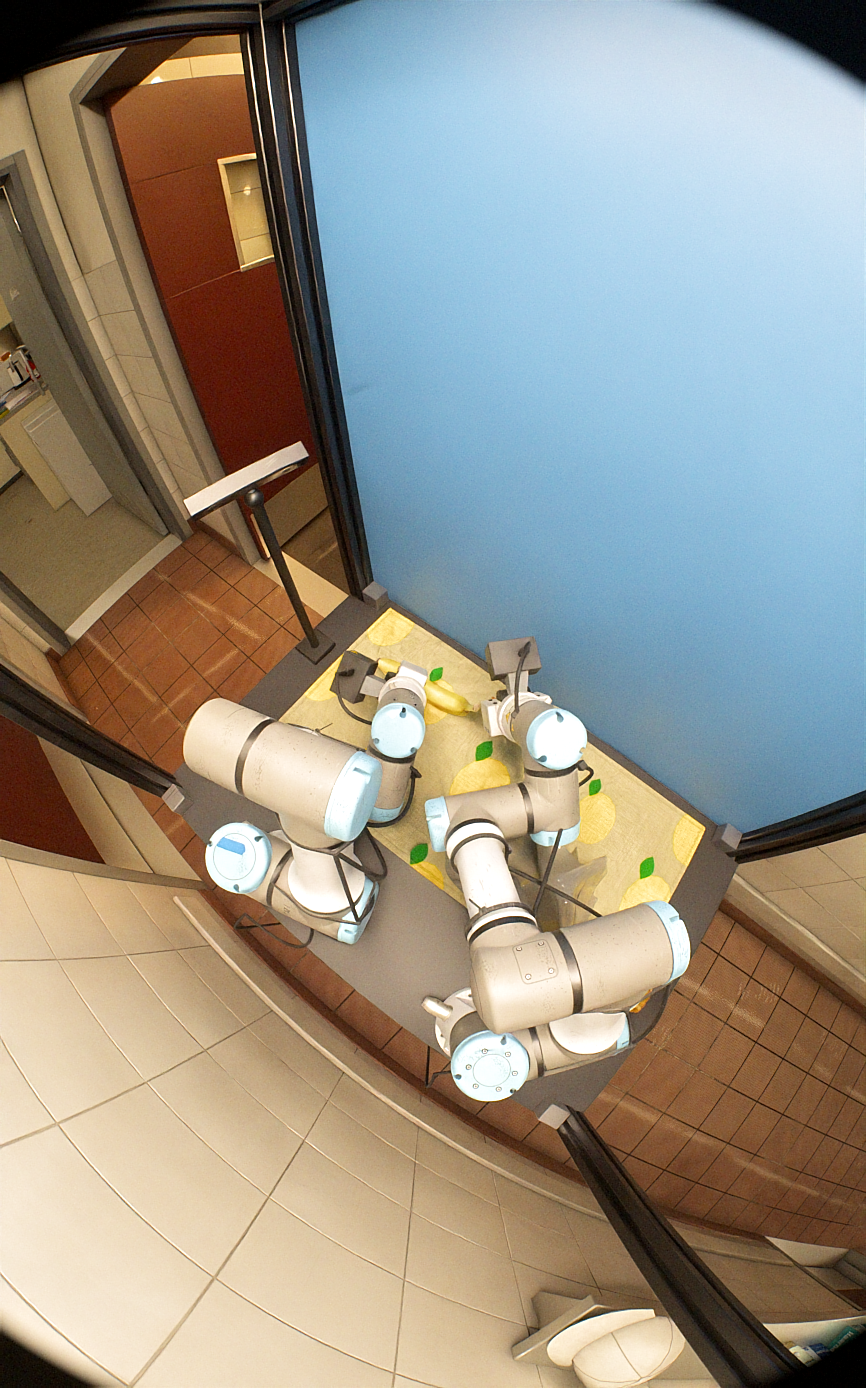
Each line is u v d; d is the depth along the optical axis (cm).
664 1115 97.4
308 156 20.1
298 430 164.3
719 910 129.3
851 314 12.1
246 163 62.6
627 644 54.4
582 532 45.7
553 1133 98.6
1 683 33.3
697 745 58.6
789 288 13.9
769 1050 102.7
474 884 38.3
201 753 33.9
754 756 50.9
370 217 25.7
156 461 165.1
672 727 59.9
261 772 32.9
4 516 248.1
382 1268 28.4
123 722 163.4
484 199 20.2
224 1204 28.1
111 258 64.7
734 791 59.3
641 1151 91.6
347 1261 27.5
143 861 135.9
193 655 176.8
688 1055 107.0
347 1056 93.7
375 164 19.9
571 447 37.9
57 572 207.4
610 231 18.2
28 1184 12.6
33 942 45.4
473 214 21.9
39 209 41.8
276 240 28.6
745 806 59.6
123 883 88.7
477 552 60.8
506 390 36.9
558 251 21.9
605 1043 36.9
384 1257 30.9
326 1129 59.2
